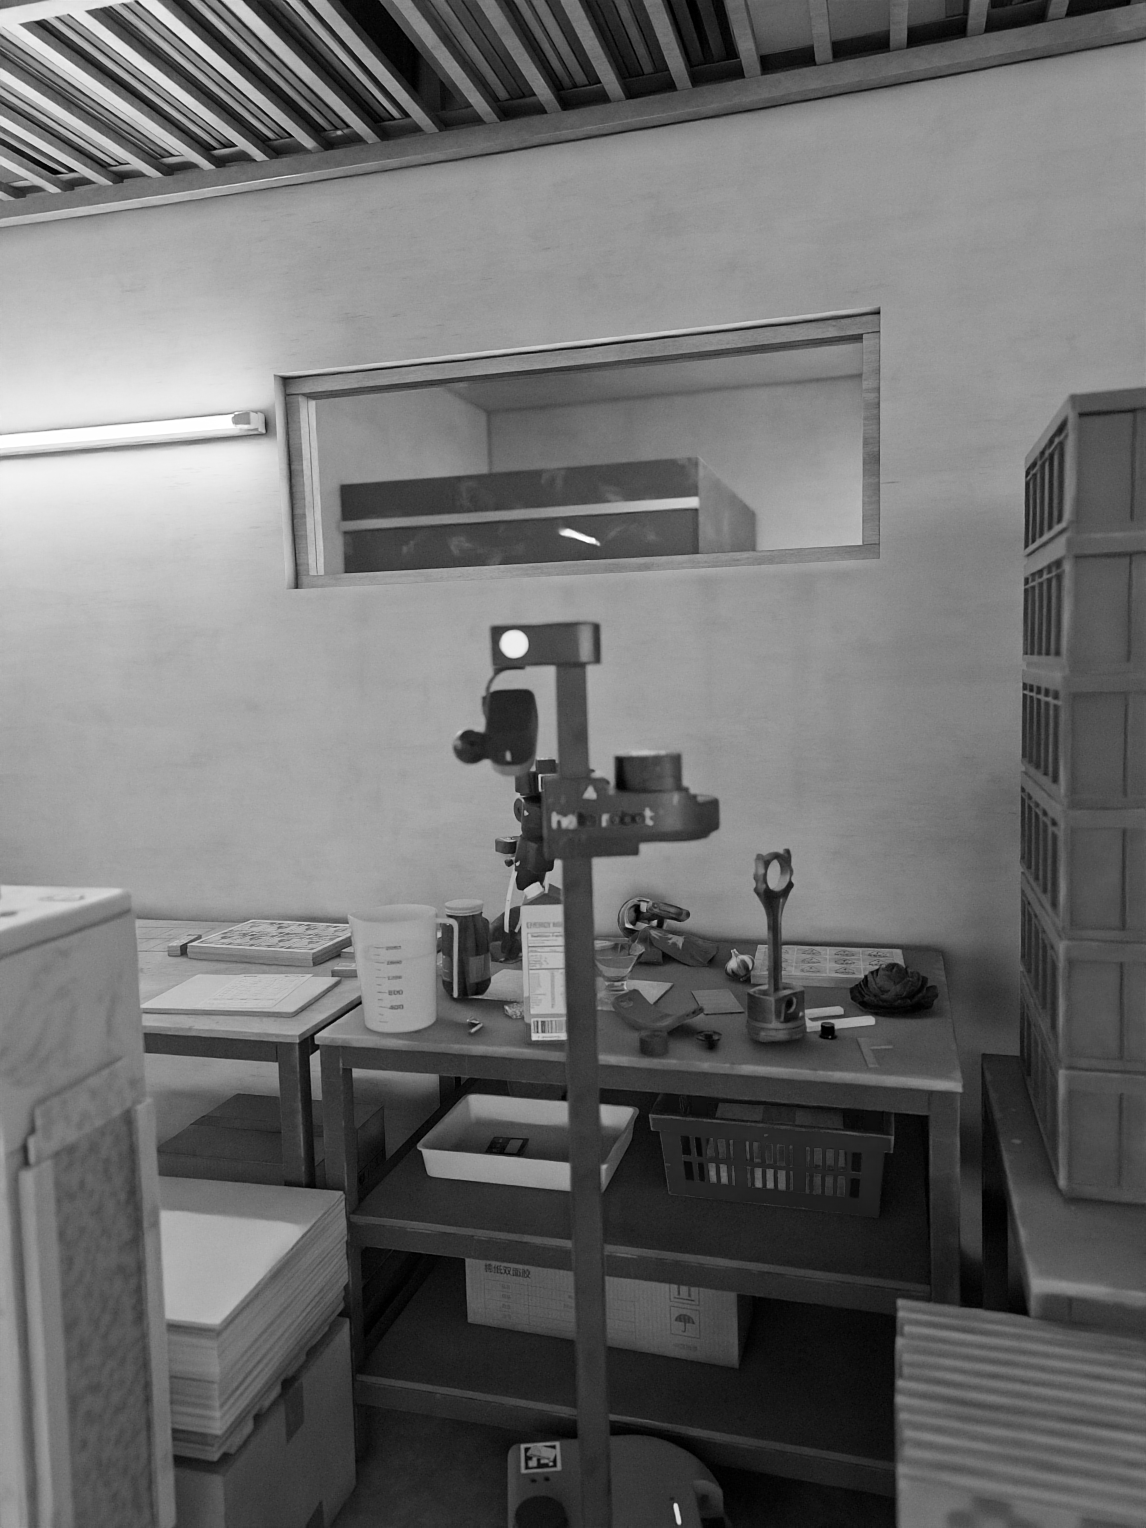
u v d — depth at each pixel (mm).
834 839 2344
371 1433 2017
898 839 2308
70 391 2736
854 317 2277
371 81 2222
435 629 2541
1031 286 2139
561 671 1320
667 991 2061
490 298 2428
